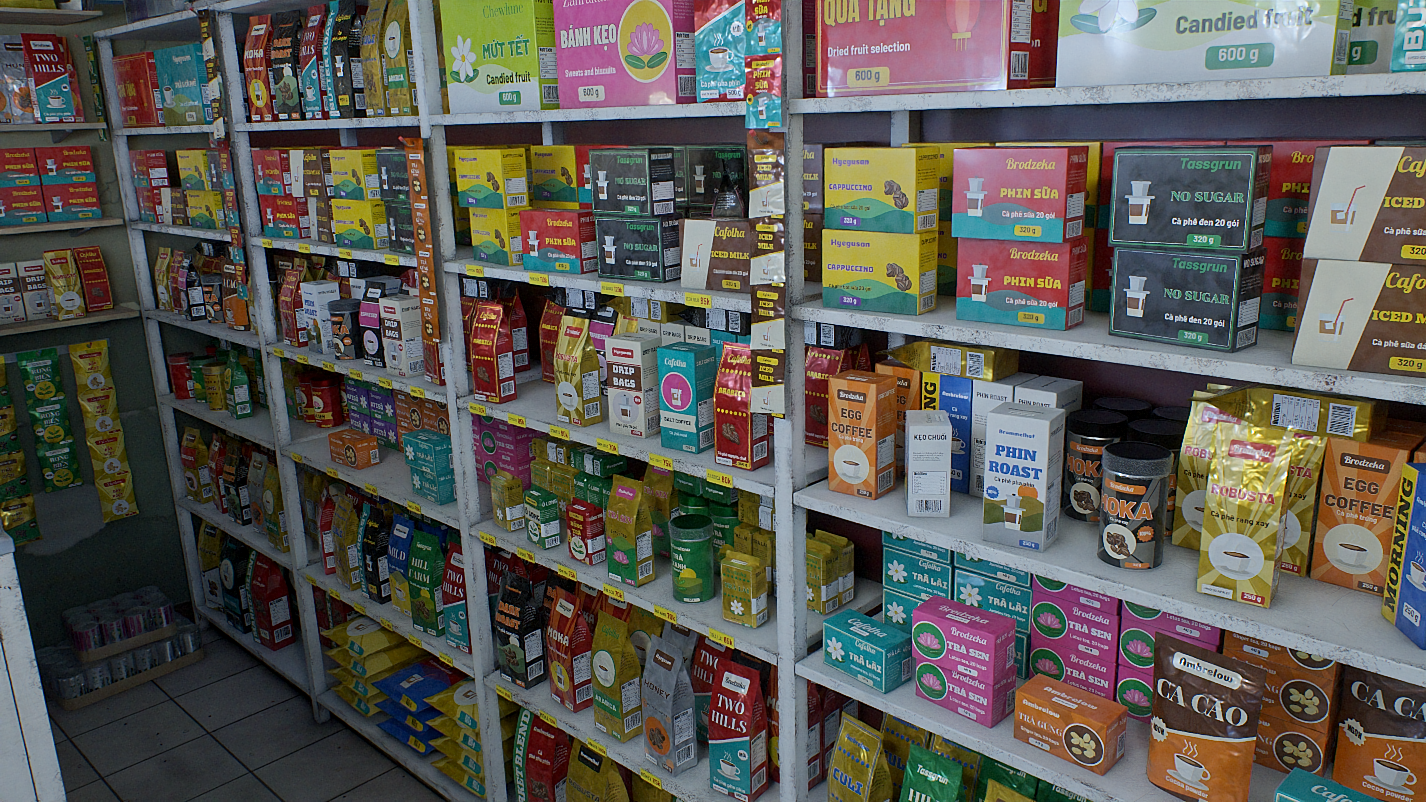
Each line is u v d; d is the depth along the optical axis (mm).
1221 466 1240
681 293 1740
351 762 3044
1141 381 1588
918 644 1579
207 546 3741
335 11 2432
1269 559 1217
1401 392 1054
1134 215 1223
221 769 3031
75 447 3515
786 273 1575
